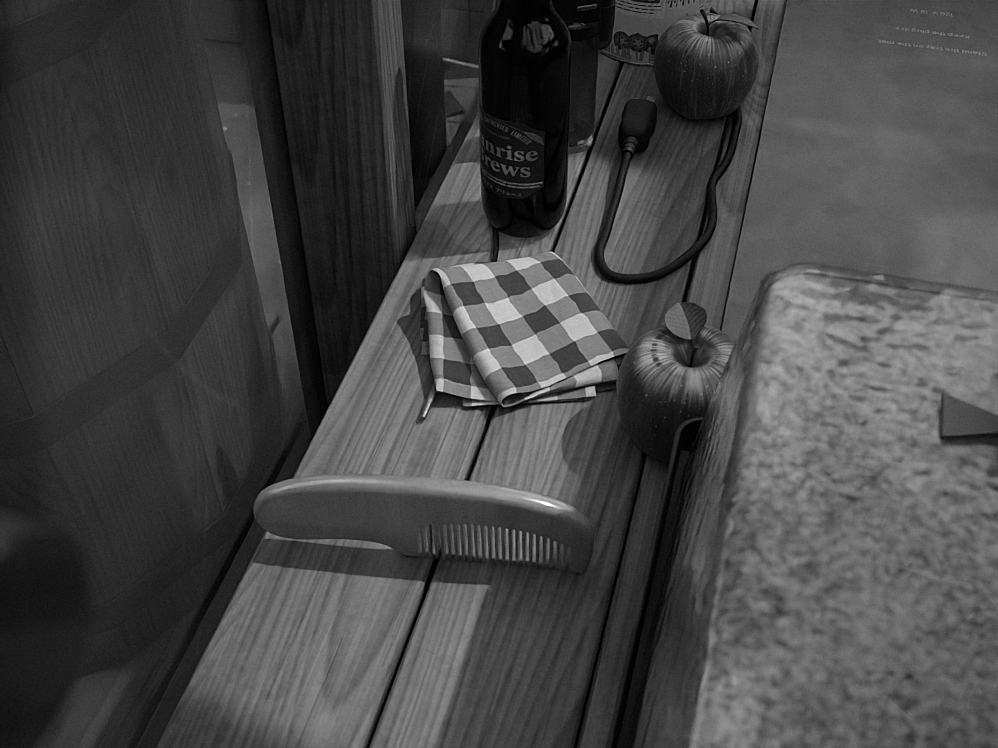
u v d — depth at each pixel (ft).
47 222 2.764
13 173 2.640
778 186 2.922
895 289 2.650
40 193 2.716
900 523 1.994
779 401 2.432
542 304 2.543
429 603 2.093
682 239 2.803
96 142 2.771
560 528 2.039
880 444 1.795
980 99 3.190
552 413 2.412
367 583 2.124
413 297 2.664
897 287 2.655
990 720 1.793
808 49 3.378
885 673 1.791
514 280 2.579
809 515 2.103
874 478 2.036
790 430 2.375
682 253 2.767
